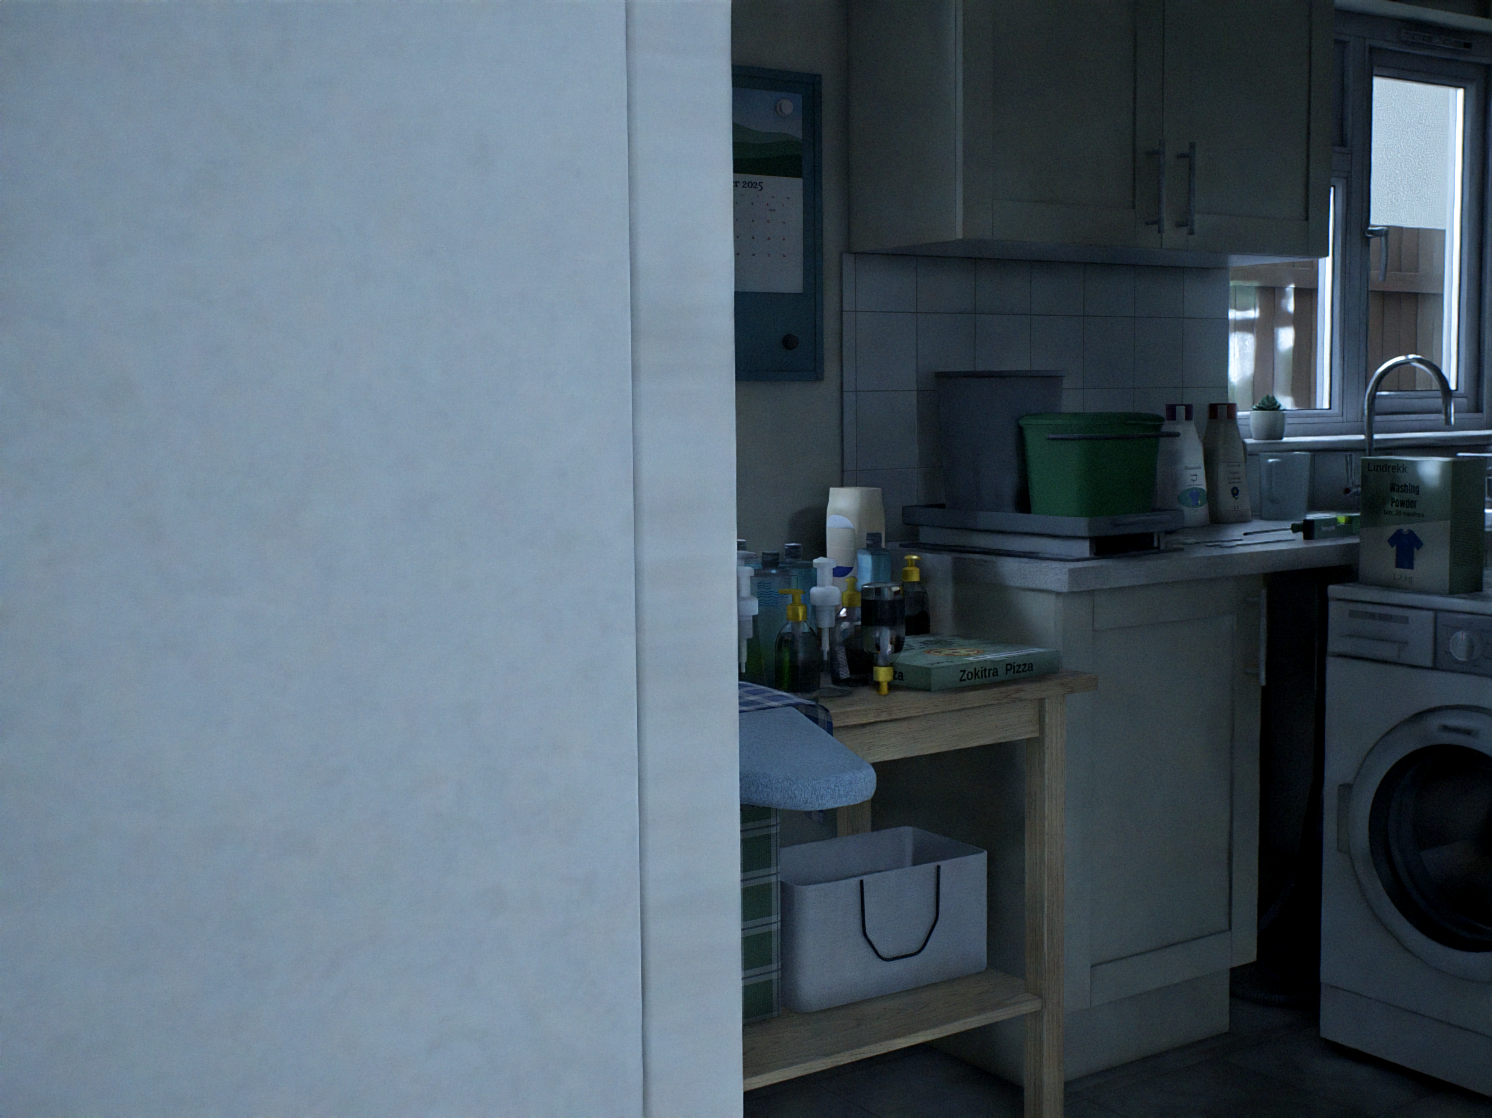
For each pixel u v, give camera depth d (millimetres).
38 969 198
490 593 226
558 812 234
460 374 222
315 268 210
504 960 231
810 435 3351
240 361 206
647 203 237
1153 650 3086
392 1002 222
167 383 202
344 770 217
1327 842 3208
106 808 201
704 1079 252
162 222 200
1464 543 3017
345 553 215
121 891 203
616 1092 242
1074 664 2971
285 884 213
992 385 3207
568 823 235
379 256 215
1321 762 4272
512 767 230
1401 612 3045
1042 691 2709
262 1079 214
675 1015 248
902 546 3333
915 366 3471
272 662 211
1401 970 3097
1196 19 3409
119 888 202
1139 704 3076
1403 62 4489
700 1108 252
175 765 205
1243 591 3197
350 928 219
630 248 236
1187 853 3171
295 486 211
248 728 210
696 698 247
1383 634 3078
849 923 2778
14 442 193
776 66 3251
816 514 3371
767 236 3249
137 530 201
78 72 194
